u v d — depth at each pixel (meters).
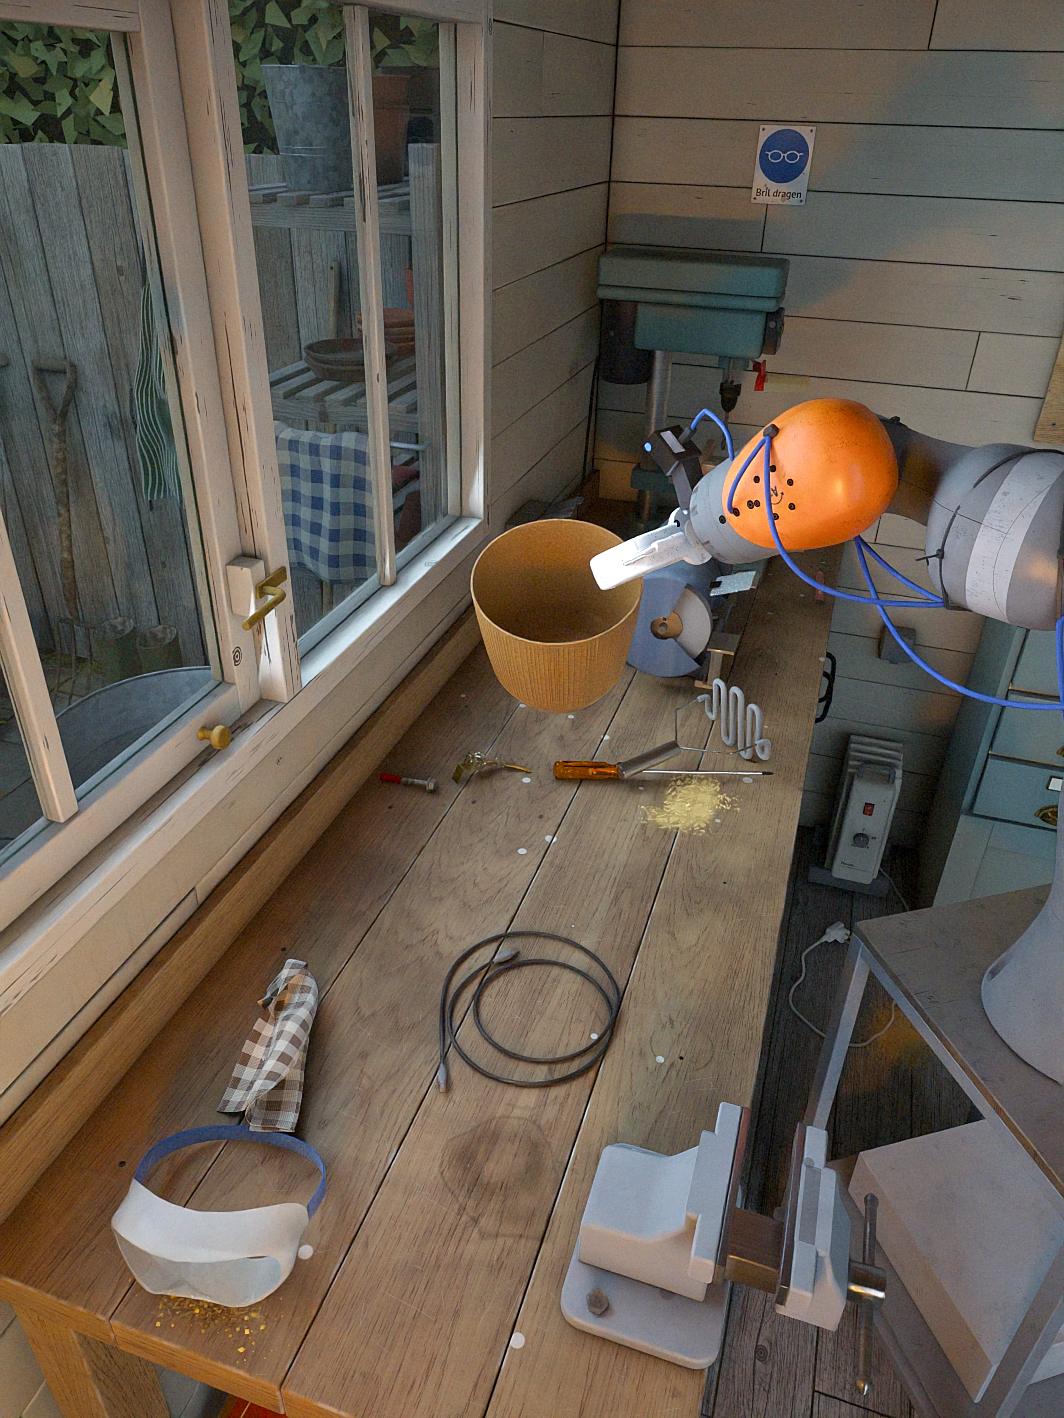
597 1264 0.830
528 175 1.680
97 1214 0.880
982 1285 1.406
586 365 2.260
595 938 1.184
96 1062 0.955
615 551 1.003
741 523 0.935
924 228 2.011
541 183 1.748
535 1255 0.859
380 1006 1.088
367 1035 1.054
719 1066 1.031
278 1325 0.804
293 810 1.266
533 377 1.904
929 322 2.091
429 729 1.567
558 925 1.202
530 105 1.631
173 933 1.079
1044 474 0.757
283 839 1.235
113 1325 0.805
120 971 1.001
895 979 1.310
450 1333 0.802
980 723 2.156
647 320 1.926
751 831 1.365
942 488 0.821
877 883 2.550
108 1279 0.832
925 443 0.914
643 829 1.364
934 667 2.454
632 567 0.997
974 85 1.875
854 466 0.839
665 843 1.339
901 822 2.697
